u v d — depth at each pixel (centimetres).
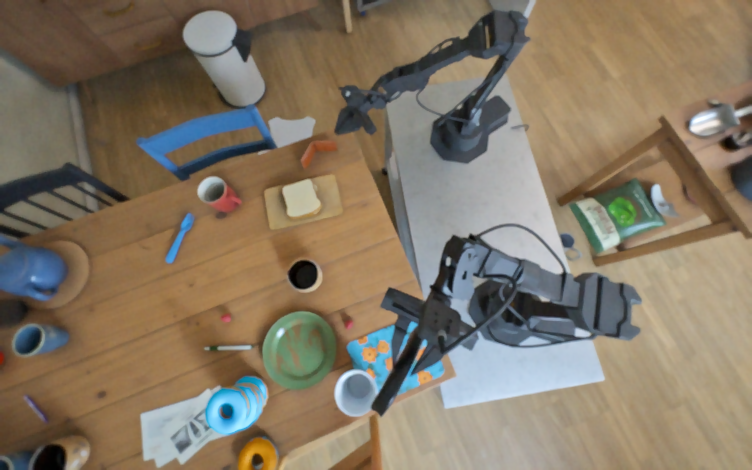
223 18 160.5
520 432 148.2
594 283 54.6
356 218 98.2
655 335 159.1
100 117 196.0
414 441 147.6
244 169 103.0
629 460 144.8
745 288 164.8
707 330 159.5
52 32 153.6
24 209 139.1
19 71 164.5
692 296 164.0
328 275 93.6
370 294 92.0
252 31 212.8
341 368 86.7
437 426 149.2
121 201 111.4
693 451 145.5
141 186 183.4
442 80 201.0
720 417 149.1
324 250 95.6
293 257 95.1
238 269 94.3
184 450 81.5
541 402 151.5
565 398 151.8
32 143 155.7
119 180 184.5
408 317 47.5
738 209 96.8
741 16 212.4
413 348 51.8
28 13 143.9
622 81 199.5
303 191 97.3
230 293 92.4
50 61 164.5
